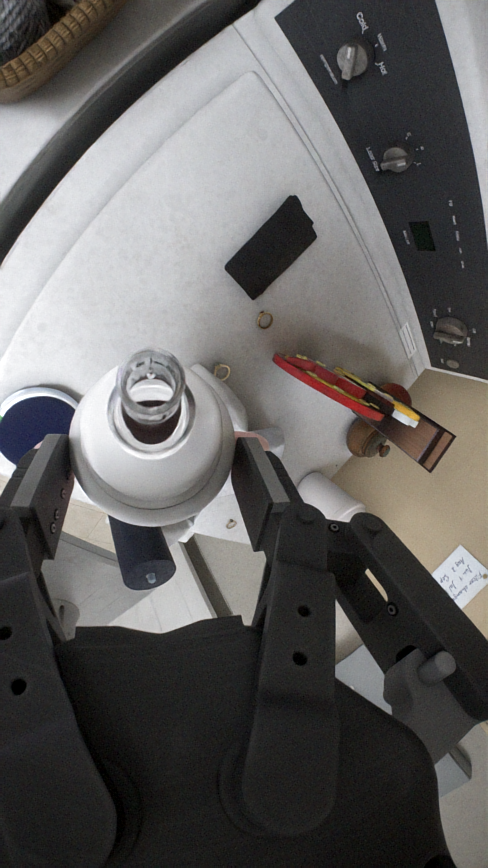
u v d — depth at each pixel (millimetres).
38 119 157
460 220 272
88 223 227
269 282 302
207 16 179
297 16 150
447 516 543
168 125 204
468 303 380
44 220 207
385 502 641
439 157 220
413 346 558
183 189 227
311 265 331
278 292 332
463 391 614
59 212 209
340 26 146
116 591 556
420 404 674
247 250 267
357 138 250
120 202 211
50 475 77
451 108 169
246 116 206
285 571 56
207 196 239
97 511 1552
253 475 94
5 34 88
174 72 176
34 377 256
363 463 713
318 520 77
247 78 185
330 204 294
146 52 167
